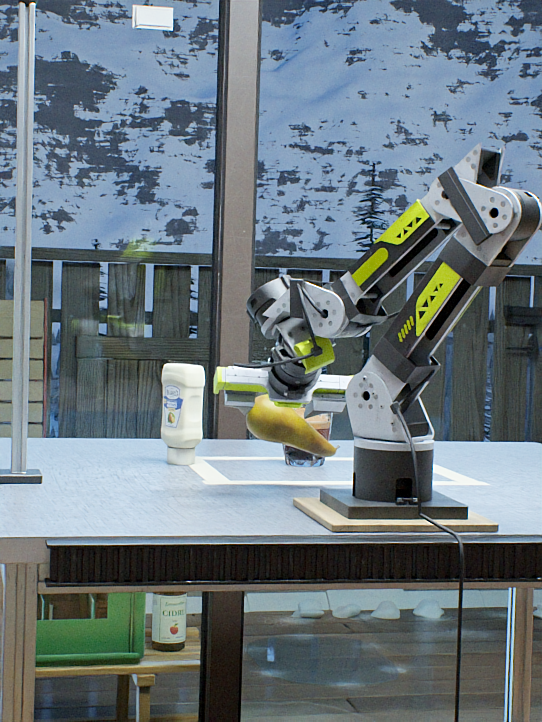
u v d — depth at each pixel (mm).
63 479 2011
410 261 1768
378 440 1747
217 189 2783
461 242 1668
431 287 1686
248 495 1915
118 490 1924
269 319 1823
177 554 1577
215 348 2802
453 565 1638
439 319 1753
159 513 1749
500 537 1677
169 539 1596
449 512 1705
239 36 2730
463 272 1661
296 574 1602
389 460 1715
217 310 2794
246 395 1916
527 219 1643
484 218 1645
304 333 1818
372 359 1740
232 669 2804
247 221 2755
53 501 1816
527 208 1641
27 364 1969
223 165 2756
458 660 1616
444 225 1720
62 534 1590
